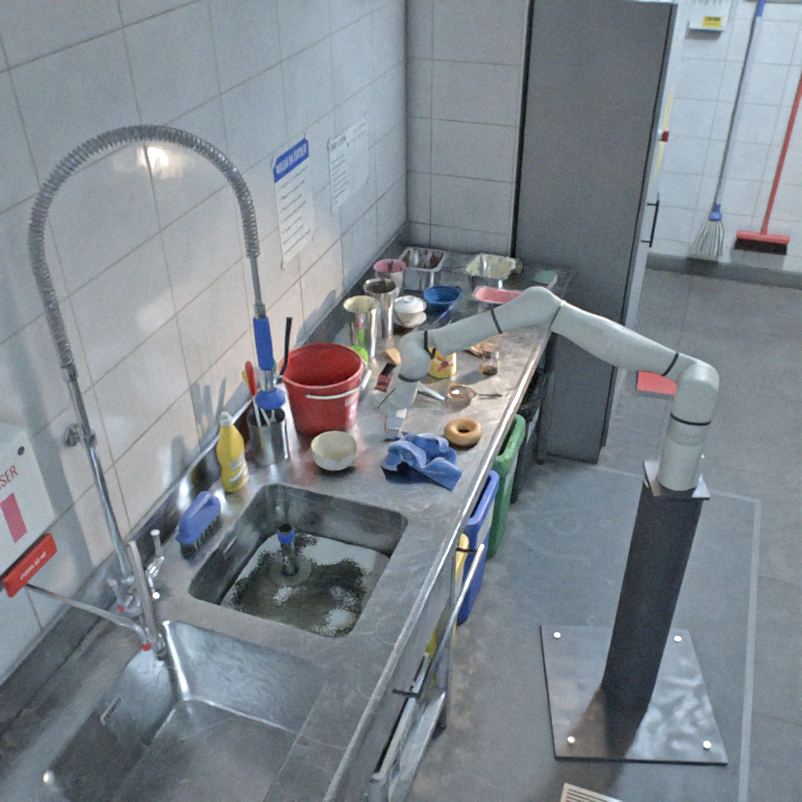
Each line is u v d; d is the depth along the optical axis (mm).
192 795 1773
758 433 3768
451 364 2545
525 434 3199
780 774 2468
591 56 2741
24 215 1428
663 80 2707
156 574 1886
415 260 3093
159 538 1883
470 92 2923
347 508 2153
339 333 2787
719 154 4596
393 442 2220
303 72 2253
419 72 2948
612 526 3310
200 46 1800
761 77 4322
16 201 1406
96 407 1711
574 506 3407
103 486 1707
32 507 1438
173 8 1691
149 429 1904
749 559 3154
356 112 2627
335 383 2447
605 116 2829
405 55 2919
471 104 2945
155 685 1858
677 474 2130
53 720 1639
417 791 2448
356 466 2239
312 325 2632
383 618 1824
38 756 1577
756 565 3128
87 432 1627
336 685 1689
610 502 3422
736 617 2935
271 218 2246
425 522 2062
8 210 1393
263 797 1765
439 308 2880
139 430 1868
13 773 1551
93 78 1518
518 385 2522
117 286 1698
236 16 1905
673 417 2052
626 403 3973
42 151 1438
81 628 1783
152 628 1580
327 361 2417
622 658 2531
